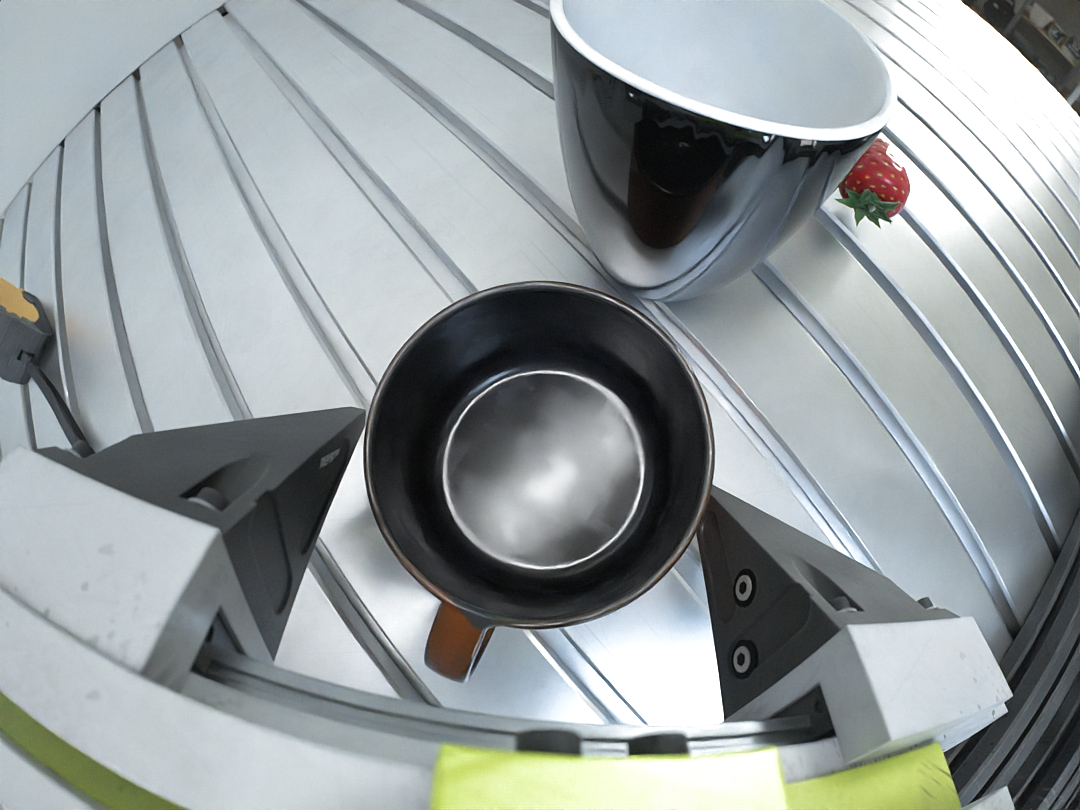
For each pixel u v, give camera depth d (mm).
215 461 62
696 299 167
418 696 144
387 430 113
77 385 167
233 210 186
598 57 71
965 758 105
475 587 115
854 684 52
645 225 108
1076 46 1016
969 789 89
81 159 215
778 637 73
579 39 73
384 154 189
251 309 171
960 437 152
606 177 100
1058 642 102
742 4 97
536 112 192
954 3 262
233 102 209
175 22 236
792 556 84
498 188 181
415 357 114
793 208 91
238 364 166
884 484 149
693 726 56
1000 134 202
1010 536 140
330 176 187
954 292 168
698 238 105
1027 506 143
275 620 66
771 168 76
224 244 181
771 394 158
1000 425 153
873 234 175
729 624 89
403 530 108
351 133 194
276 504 63
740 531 95
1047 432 151
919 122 197
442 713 50
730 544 97
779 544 89
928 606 70
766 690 70
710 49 117
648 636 140
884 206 154
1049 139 210
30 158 210
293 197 185
